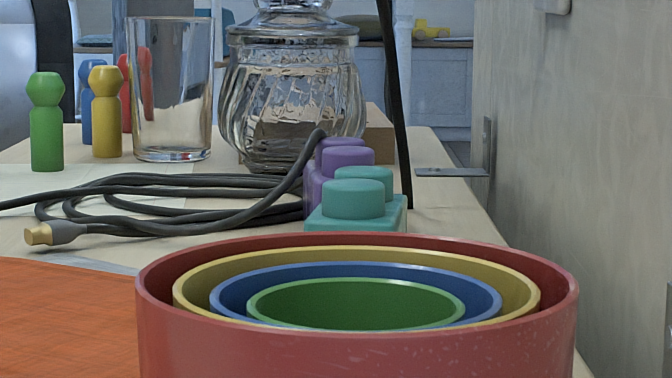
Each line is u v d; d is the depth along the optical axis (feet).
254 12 19.647
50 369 1.203
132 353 1.257
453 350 0.705
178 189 2.191
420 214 2.063
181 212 2.005
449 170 2.504
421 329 0.754
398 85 1.948
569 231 1.690
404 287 0.899
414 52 18.365
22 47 5.811
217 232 1.902
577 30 1.646
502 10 2.384
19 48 5.807
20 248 1.778
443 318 0.869
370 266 0.931
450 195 2.249
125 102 3.110
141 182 2.271
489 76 2.575
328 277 0.931
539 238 1.934
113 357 1.243
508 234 2.277
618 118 1.404
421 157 2.734
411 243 0.971
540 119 1.935
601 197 1.490
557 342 0.762
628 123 1.356
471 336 0.708
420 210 2.099
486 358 0.716
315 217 1.503
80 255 1.736
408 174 2.063
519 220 2.144
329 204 1.500
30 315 1.396
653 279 1.245
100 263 1.672
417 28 18.860
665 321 1.132
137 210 2.044
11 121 5.847
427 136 3.108
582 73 1.610
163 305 0.755
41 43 5.814
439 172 2.477
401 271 0.925
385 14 1.864
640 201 1.300
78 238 1.850
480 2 2.745
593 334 1.529
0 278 1.568
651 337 1.251
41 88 2.440
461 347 0.706
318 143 1.918
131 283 1.547
